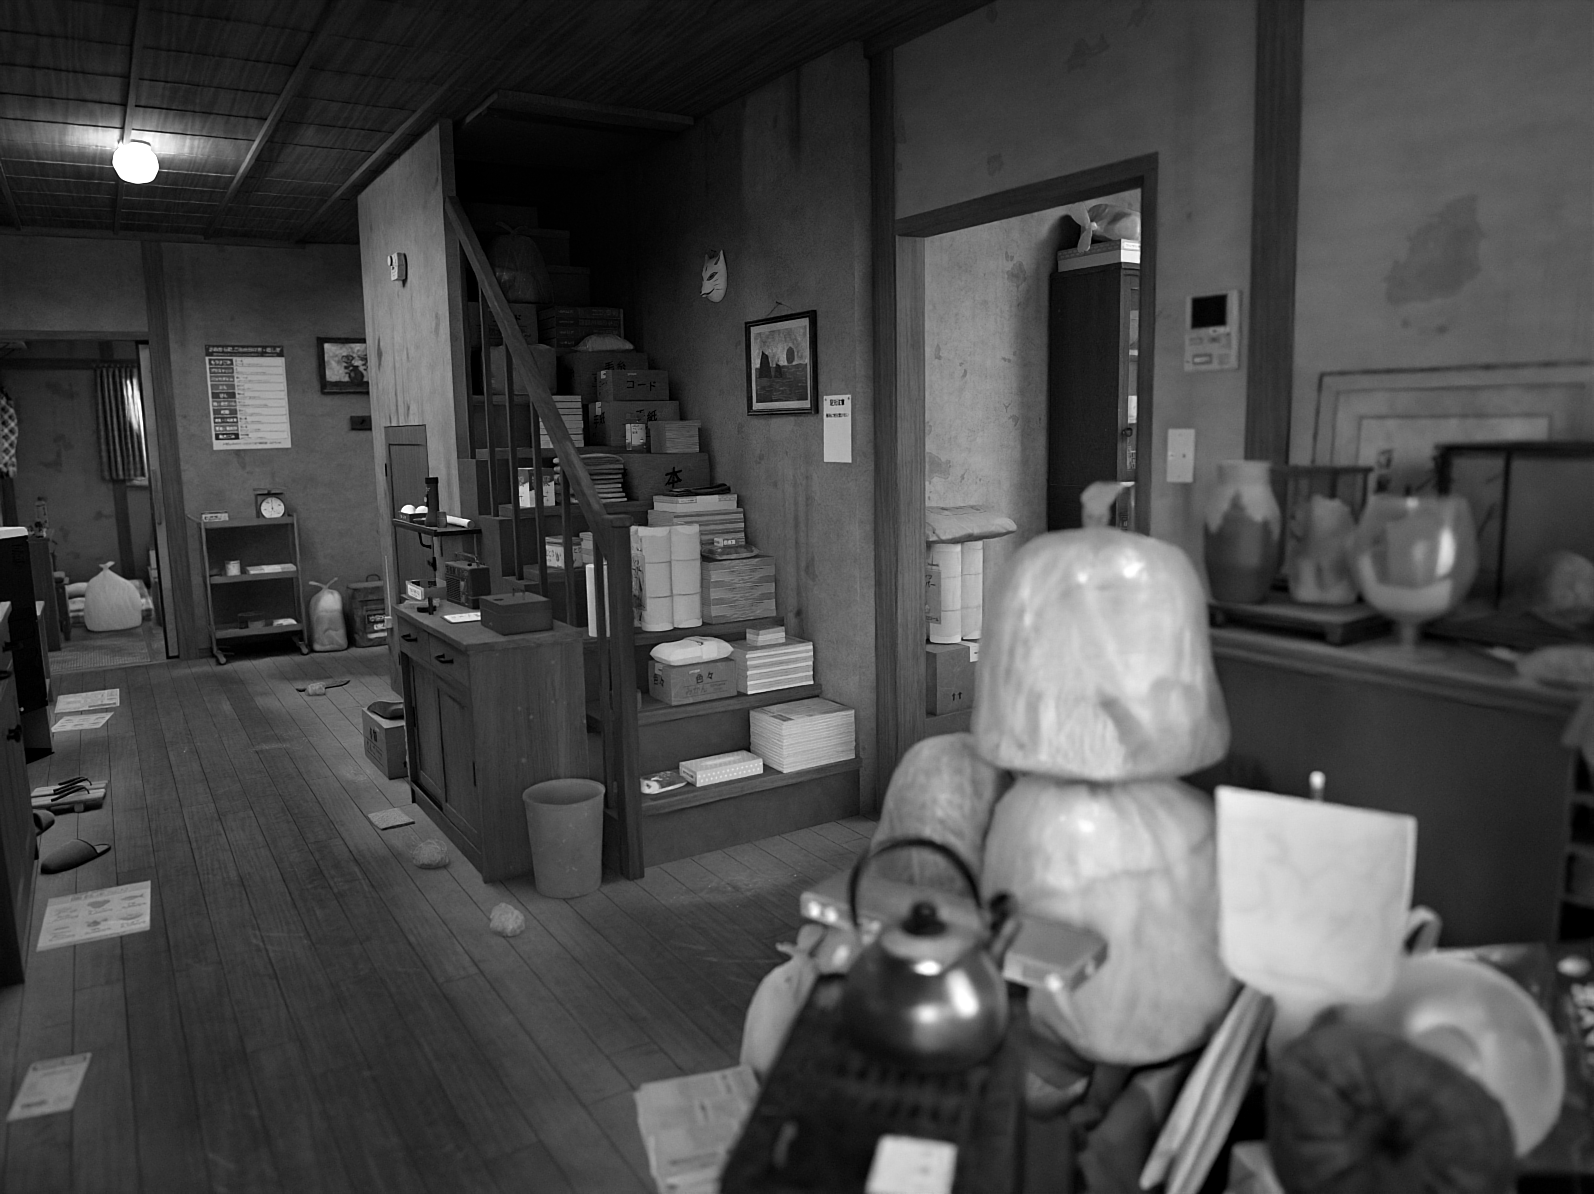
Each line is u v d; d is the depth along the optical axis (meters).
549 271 4.898
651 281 4.492
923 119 3.108
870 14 3.029
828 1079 1.334
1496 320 1.894
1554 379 1.802
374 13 2.924
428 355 4.316
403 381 4.687
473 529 3.918
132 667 6.097
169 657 6.284
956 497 4.051
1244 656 1.824
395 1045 2.266
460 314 4.057
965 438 4.042
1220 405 2.389
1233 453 2.373
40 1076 2.144
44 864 3.182
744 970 2.571
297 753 4.387
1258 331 2.279
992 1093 1.298
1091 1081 1.830
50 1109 2.035
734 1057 2.210
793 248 3.601
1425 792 1.626
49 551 6.548
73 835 3.491
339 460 6.610
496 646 3.016
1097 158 2.602
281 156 4.401
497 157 4.418
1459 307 1.945
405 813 3.674
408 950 2.691
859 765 3.541
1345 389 2.116
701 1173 1.728
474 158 4.391
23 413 8.687
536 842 2.973
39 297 5.684
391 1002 2.441
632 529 3.664
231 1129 1.983
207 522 5.986
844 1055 1.387
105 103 3.596
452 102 3.755
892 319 3.297
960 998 1.346
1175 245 2.444
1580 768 1.596
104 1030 2.321
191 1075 2.155
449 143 3.960
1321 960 1.424
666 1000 2.439
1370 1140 1.146
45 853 3.337
